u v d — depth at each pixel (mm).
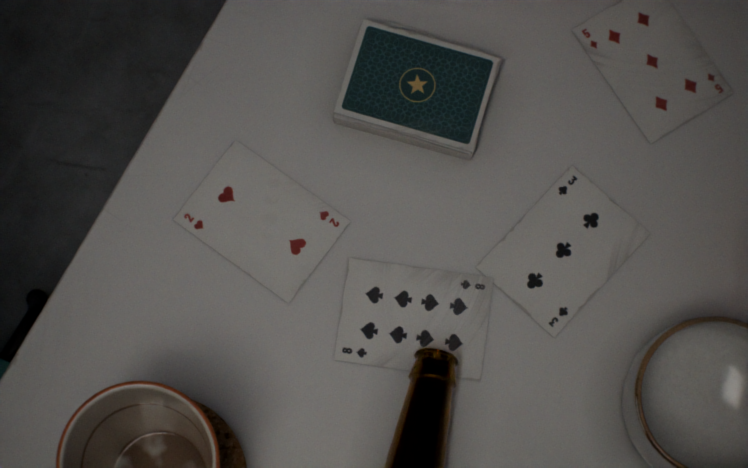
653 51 1004
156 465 929
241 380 954
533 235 975
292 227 976
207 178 984
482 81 983
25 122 1764
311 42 1006
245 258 972
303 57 1004
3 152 1756
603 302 966
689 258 972
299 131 992
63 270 1724
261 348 959
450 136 974
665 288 968
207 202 980
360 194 982
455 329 961
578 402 951
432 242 975
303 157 988
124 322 963
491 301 966
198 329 962
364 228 977
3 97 1771
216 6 1797
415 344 959
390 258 972
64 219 1737
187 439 930
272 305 965
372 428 947
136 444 932
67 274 970
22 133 1761
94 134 1761
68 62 1781
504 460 943
